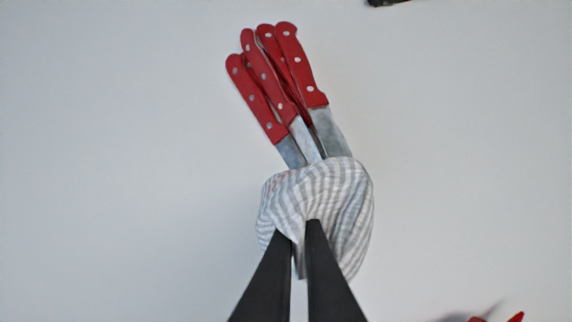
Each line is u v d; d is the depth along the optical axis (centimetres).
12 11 36.8
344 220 8.8
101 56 34.7
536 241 28.0
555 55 34.7
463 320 25.8
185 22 36.2
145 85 33.4
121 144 31.1
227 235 28.2
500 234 28.2
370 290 26.6
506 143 31.1
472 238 28.1
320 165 9.9
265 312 6.0
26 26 36.1
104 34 35.7
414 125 31.8
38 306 26.2
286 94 29.5
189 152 30.8
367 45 35.1
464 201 29.2
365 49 34.9
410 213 28.8
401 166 30.3
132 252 27.7
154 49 35.0
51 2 37.3
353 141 31.2
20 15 36.6
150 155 30.7
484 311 26.1
